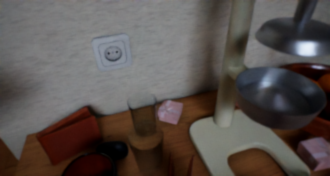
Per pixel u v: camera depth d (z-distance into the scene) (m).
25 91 0.460
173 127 0.501
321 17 0.600
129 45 0.461
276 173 0.387
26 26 0.388
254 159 0.415
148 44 0.485
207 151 0.413
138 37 0.468
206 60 0.563
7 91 0.448
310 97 0.297
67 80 0.475
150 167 0.415
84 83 0.493
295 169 0.369
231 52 0.360
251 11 0.317
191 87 0.603
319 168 0.381
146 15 0.445
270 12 0.537
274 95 0.286
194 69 0.568
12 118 0.488
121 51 0.464
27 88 0.457
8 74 0.428
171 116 0.495
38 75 0.448
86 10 0.404
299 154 0.415
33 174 0.416
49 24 0.399
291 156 0.391
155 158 0.432
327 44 0.207
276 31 0.229
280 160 0.389
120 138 0.483
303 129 0.459
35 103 0.484
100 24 0.427
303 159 0.406
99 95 0.524
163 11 0.451
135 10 0.432
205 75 0.593
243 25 0.327
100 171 0.365
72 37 0.425
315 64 0.587
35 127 0.521
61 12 0.393
